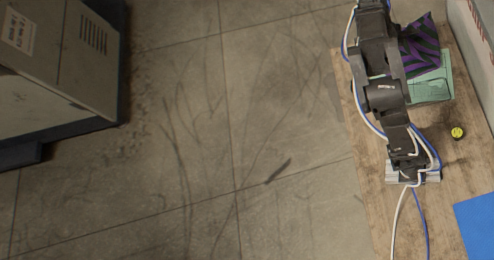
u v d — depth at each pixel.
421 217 0.999
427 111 1.143
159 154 1.868
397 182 1.043
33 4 1.565
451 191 1.047
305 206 1.777
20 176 1.815
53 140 1.807
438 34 1.256
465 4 0.990
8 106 1.556
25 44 1.479
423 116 1.137
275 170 1.844
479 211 1.022
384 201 1.034
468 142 1.105
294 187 1.812
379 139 1.105
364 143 1.100
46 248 1.688
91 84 1.740
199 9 2.223
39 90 1.535
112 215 1.748
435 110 1.145
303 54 2.110
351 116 1.133
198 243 1.705
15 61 1.420
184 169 1.840
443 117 1.136
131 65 2.067
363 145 1.097
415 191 1.046
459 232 1.004
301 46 2.131
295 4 2.248
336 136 1.919
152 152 1.872
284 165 1.855
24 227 1.722
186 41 2.133
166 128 1.923
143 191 1.794
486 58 0.938
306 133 1.923
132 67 2.062
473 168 1.074
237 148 1.886
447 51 1.226
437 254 0.981
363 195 1.039
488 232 1.000
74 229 1.721
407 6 2.253
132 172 1.830
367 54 0.678
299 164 1.858
